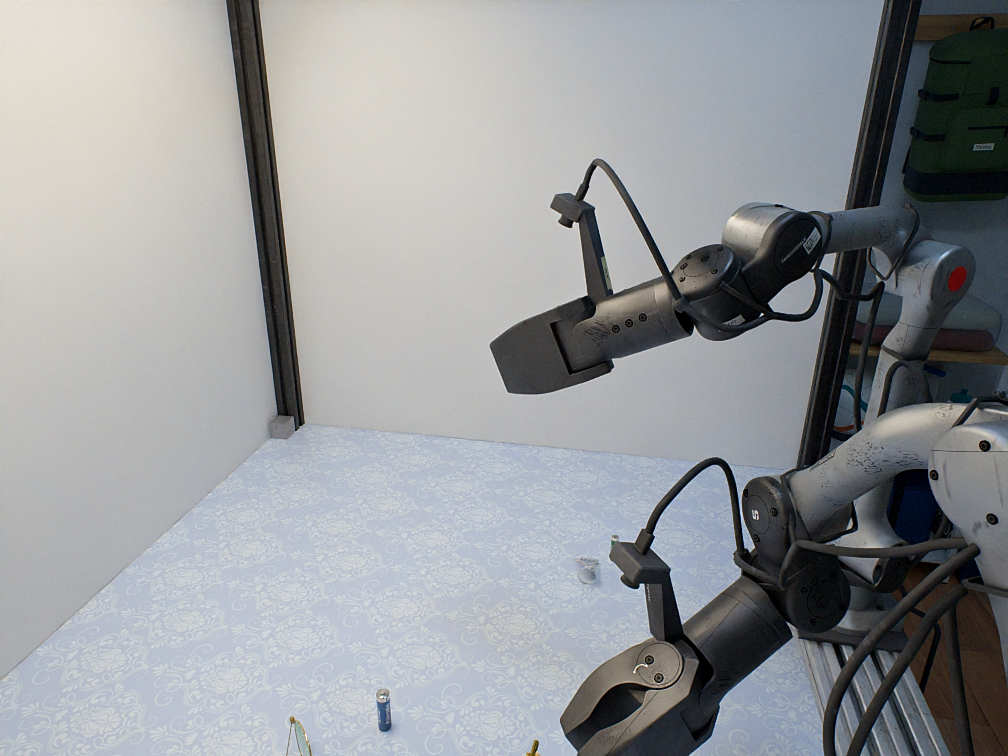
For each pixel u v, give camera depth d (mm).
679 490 572
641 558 559
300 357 1457
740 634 601
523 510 1202
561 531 1145
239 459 1339
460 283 1329
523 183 1239
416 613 961
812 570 603
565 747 766
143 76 1007
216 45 1170
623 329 682
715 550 1100
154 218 1052
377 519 1174
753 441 1331
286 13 1212
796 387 1277
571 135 1194
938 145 2047
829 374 1226
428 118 1230
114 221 973
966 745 440
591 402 1367
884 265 756
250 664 874
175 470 1149
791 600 602
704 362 1294
